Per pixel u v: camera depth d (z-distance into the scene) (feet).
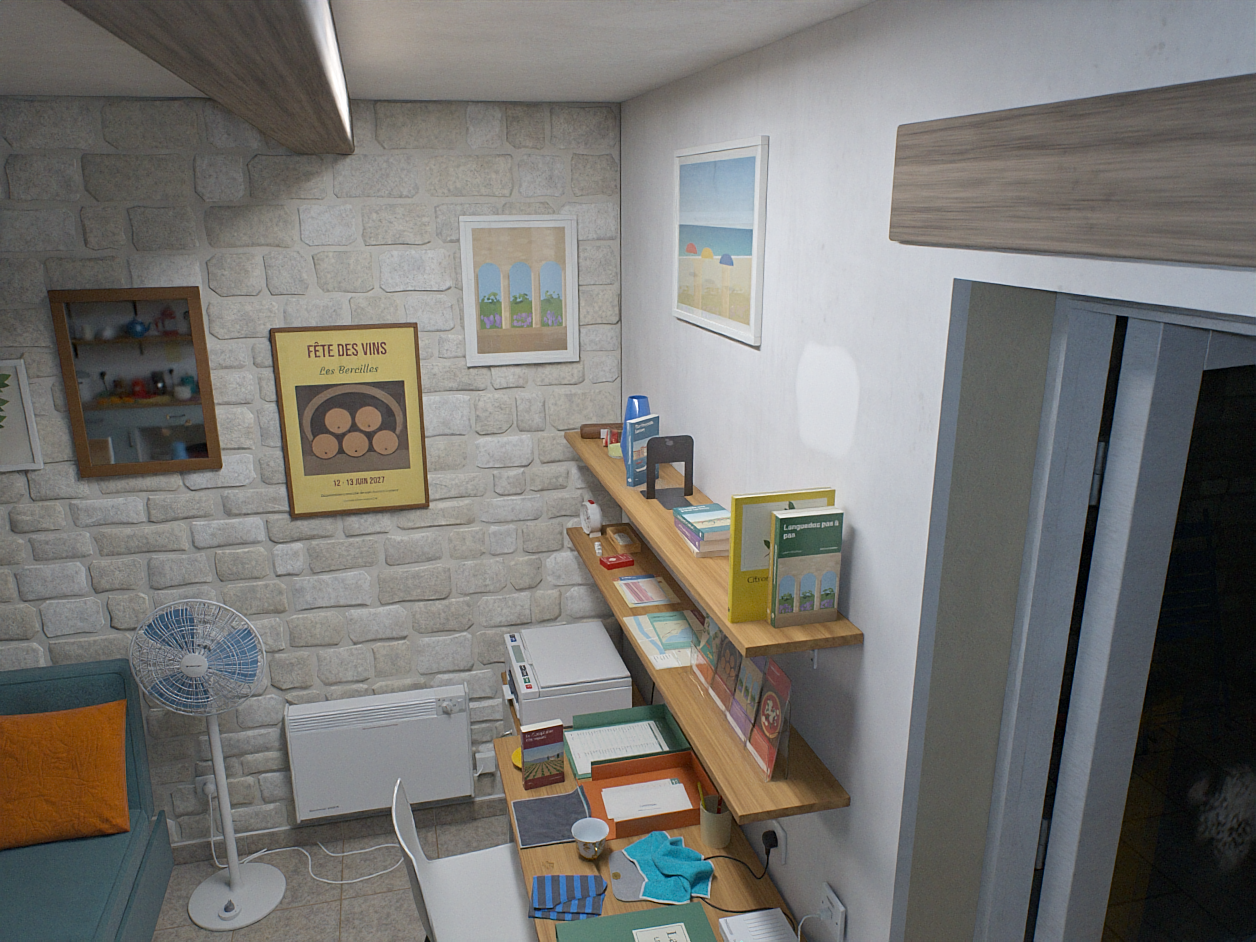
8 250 8.716
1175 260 3.054
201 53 2.952
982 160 3.960
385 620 10.605
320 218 9.277
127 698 9.602
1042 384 4.582
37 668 9.607
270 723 10.650
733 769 5.992
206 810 10.761
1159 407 4.410
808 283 5.755
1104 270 3.413
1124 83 3.260
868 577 5.300
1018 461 4.676
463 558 10.651
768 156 6.186
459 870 8.493
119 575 9.791
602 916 6.505
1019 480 4.710
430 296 9.749
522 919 7.974
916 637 4.853
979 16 3.989
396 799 7.813
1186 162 2.977
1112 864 5.272
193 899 10.198
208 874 10.659
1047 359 4.549
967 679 4.991
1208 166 2.900
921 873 5.308
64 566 9.637
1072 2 3.468
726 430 7.342
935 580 4.762
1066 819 5.134
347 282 9.493
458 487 10.377
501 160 9.508
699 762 8.203
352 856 10.932
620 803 7.880
